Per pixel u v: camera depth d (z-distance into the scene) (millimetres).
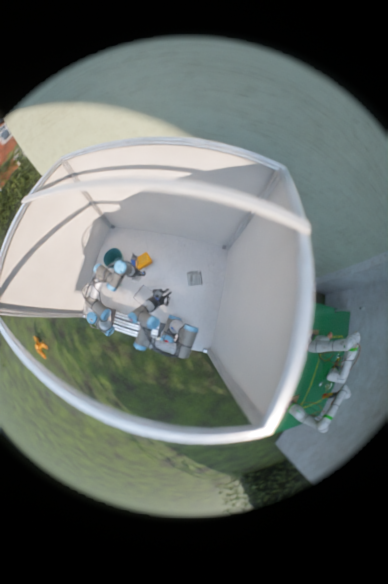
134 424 171
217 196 280
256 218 695
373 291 856
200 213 884
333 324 1173
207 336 1073
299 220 285
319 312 1204
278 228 460
